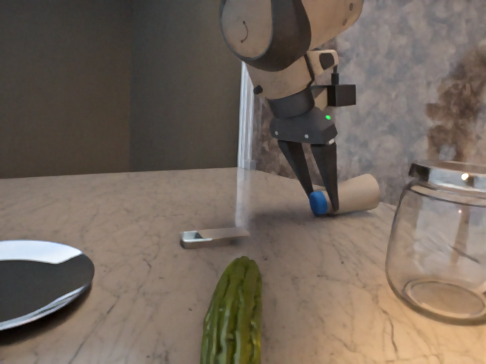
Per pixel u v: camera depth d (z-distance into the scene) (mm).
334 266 368
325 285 323
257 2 293
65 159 2446
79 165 2508
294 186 816
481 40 490
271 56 321
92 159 2552
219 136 1438
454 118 546
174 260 367
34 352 200
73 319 243
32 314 234
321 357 217
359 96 717
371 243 443
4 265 312
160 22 1985
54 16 2216
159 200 624
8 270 305
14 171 2268
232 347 178
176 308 272
